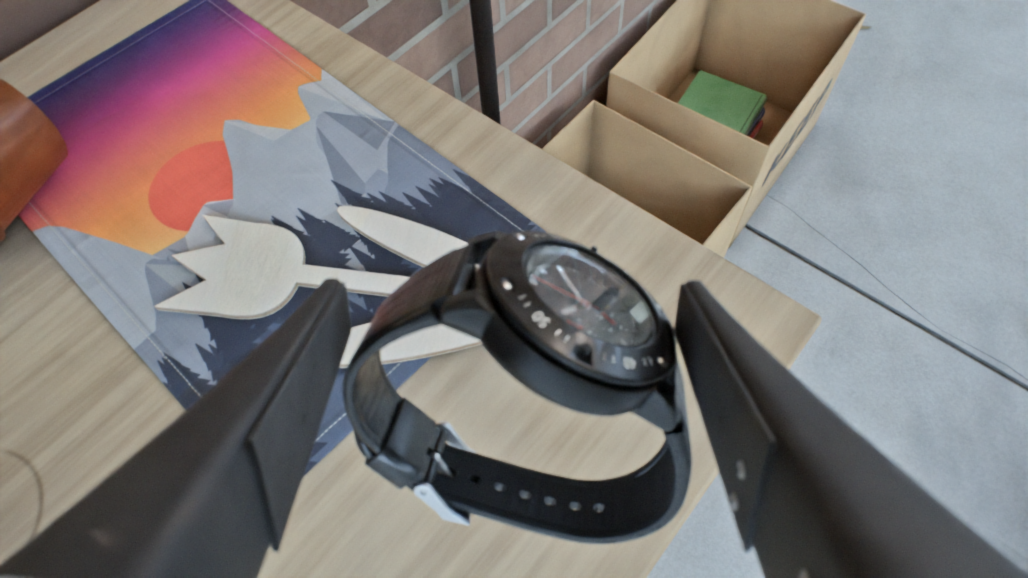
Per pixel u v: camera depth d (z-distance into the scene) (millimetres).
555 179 412
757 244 1411
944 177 1483
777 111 1588
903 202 1453
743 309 364
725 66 1602
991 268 1365
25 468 333
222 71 468
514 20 999
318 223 400
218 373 354
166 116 448
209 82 463
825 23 1374
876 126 1562
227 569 86
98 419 344
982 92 1606
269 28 491
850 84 1631
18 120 374
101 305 377
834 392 1245
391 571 304
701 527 1134
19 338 369
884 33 1717
